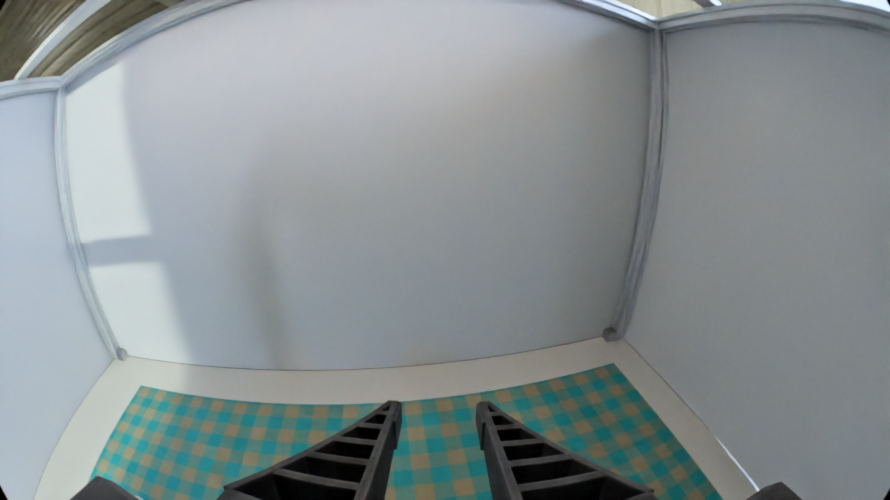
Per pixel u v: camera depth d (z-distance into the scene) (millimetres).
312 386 586
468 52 461
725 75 347
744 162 355
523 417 525
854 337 130
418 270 589
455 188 544
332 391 580
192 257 494
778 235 299
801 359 231
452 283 611
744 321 368
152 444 334
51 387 218
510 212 578
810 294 231
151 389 460
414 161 515
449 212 558
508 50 469
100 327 461
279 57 408
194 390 504
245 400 516
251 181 473
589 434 469
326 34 410
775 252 306
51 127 247
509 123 518
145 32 290
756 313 342
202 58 370
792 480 159
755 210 344
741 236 380
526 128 525
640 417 483
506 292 641
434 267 592
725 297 418
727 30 302
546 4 442
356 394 578
